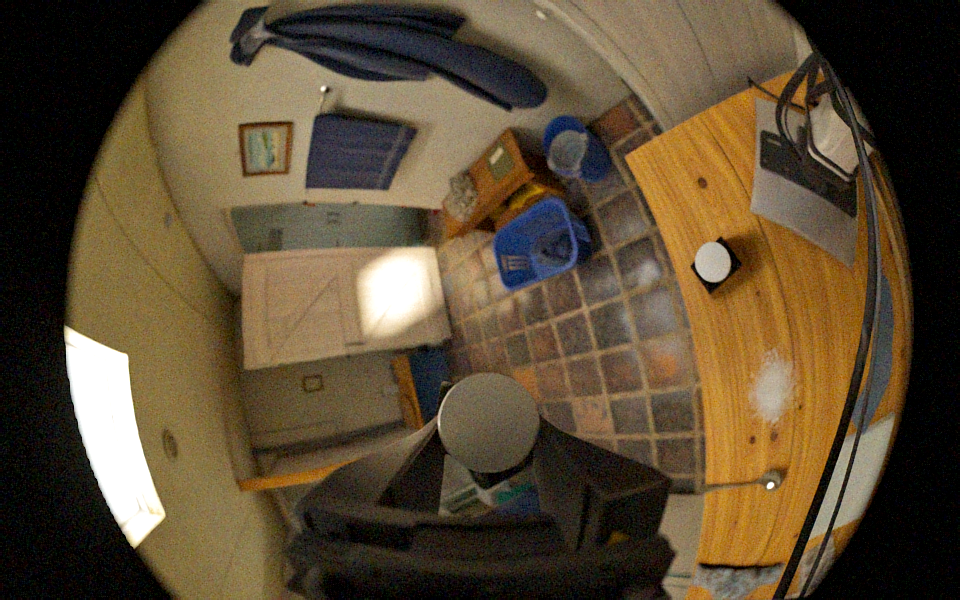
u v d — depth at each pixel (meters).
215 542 0.424
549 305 1.691
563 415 1.665
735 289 0.292
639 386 1.238
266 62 0.388
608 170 1.218
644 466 0.057
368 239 2.652
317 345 1.894
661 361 1.136
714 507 0.289
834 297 0.138
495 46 0.699
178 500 0.326
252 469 1.526
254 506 1.188
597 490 0.051
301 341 1.818
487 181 1.349
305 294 1.919
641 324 1.214
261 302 1.647
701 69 0.201
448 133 1.181
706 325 0.338
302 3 0.232
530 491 1.687
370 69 0.577
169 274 0.683
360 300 2.211
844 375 0.114
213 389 1.207
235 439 1.383
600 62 0.789
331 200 1.398
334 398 2.503
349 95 0.755
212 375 1.241
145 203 0.330
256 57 0.336
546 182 1.378
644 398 1.214
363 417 2.637
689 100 0.285
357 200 1.501
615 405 1.357
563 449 0.078
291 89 0.581
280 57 0.408
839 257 0.116
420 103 0.936
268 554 0.934
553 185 1.416
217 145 0.577
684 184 0.331
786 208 0.187
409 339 2.400
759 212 0.228
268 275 1.737
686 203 0.337
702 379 0.345
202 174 0.644
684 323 1.031
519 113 1.127
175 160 0.431
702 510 0.745
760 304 0.258
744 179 0.242
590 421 1.497
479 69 0.680
